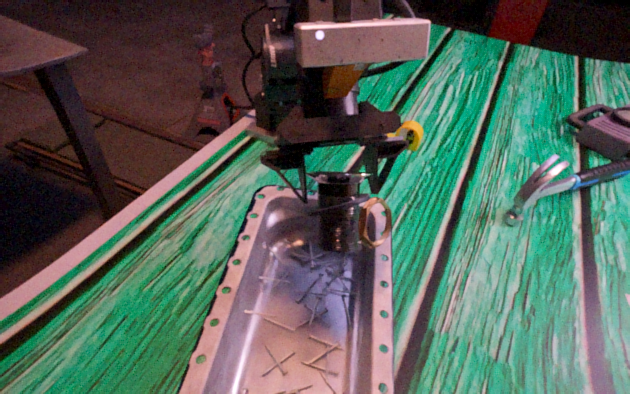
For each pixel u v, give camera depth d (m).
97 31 3.017
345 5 0.248
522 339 0.482
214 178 0.661
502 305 0.517
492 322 0.497
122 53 2.776
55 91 0.938
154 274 0.512
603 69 1.132
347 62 0.256
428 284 0.533
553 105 0.951
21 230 1.287
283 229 0.554
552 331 0.494
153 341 0.446
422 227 0.612
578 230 0.633
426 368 0.446
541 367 0.458
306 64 0.250
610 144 0.779
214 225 0.583
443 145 0.787
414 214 0.632
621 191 0.717
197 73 2.637
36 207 1.364
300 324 0.469
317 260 0.532
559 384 0.446
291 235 0.566
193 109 2.300
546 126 0.873
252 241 0.463
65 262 0.519
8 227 1.293
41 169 1.818
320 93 0.357
